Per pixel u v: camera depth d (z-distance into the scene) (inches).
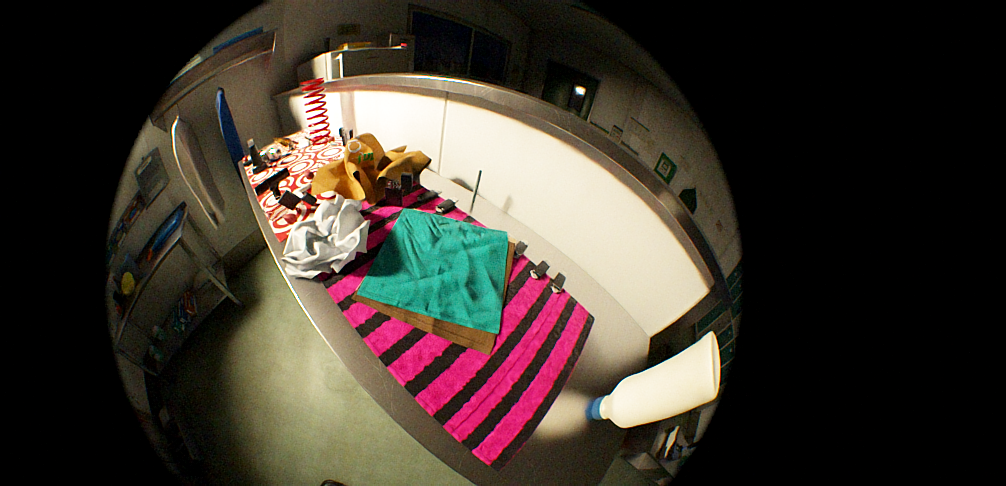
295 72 30.87
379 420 39.46
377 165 18.11
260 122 35.43
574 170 9.79
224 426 29.38
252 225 55.07
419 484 31.00
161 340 27.43
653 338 9.45
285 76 29.77
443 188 16.42
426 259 11.84
